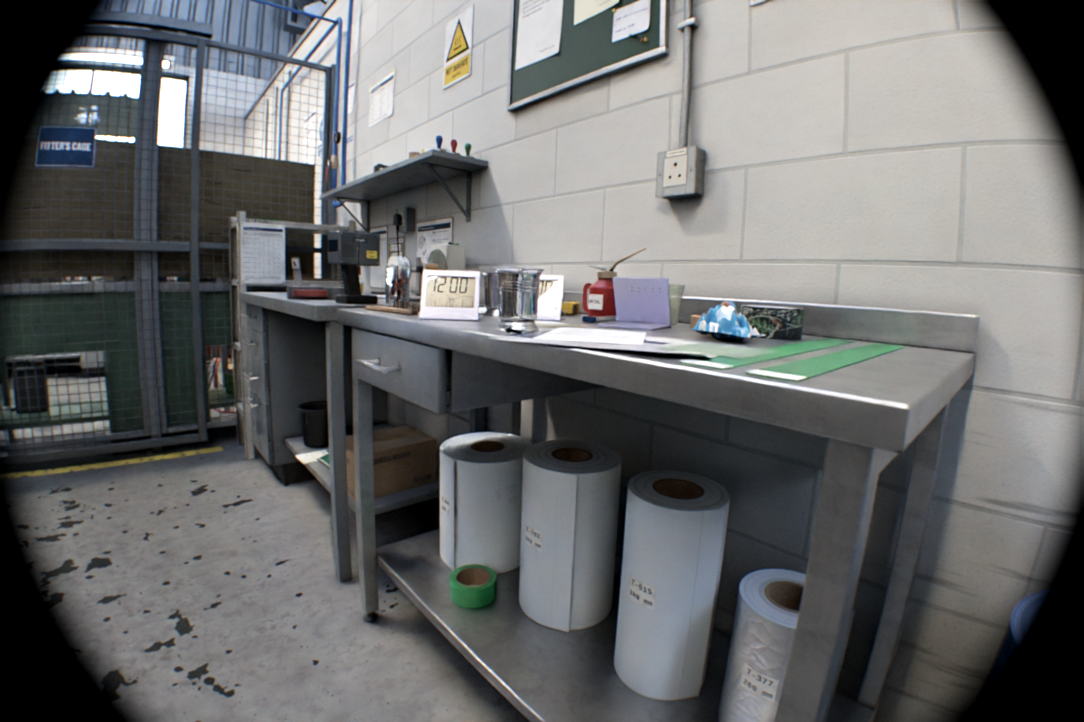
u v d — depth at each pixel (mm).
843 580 389
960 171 718
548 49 1413
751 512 1040
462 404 900
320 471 1780
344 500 1444
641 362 510
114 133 5167
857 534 381
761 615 692
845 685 884
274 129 3961
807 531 948
